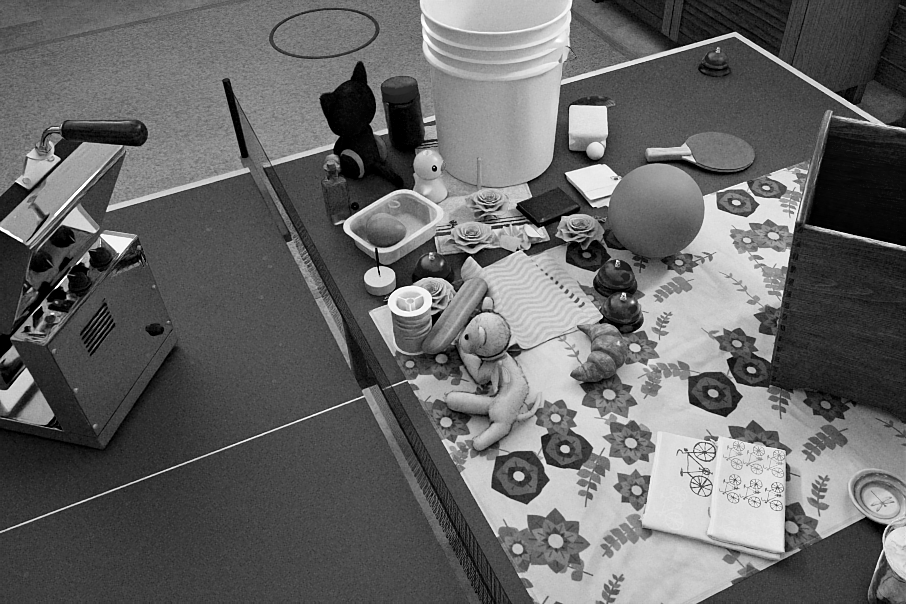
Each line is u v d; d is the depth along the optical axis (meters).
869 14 3.110
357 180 1.860
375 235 1.599
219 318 1.557
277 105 3.586
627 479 1.270
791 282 1.213
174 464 1.321
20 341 1.173
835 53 3.165
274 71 3.805
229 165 3.269
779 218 1.710
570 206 1.737
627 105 2.049
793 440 1.311
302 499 1.266
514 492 1.260
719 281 1.580
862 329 1.221
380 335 1.510
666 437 1.310
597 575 1.159
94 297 1.252
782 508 1.204
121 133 1.003
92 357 1.269
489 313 1.363
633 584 1.147
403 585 1.159
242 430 1.365
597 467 1.288
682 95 2.073
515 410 1.327
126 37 4.107
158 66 3.879
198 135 3.435
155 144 3.397
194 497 1.275
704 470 1.268
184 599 1.155
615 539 1.198
